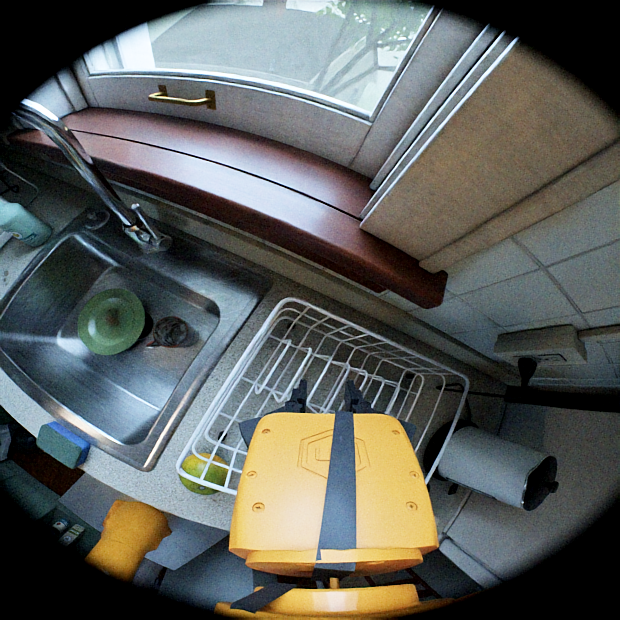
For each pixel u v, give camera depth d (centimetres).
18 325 23.7
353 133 17.6
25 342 24.9
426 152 9.4
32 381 19.3
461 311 26.2
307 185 19.4
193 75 12.9
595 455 16.8
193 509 20.9
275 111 17.0
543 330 19.6
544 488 14.4
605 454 15.2
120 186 27.7
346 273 28.2
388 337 39.8
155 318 44.4
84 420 21.1
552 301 15.6
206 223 30.0
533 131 5.1
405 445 9.7
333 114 15.9
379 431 11.0
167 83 13.6
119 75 11.5
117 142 15.4
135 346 41.0
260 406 30.3
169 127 18.1
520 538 15.2
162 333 39.2
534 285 15.4
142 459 21.9
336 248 17.8
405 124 14.5
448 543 25.1
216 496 23.0
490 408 41.7
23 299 23.7
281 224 17.3
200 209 25.7
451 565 40.4
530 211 8.8
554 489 12.8
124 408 31.2
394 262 18.8
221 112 18.2
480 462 23.8
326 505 5.5
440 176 10.5
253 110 17.4
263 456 8.9
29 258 24.2
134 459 21.5
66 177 27.7
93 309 38.8
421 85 10.0
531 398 54.0
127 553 12.9
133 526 20.1
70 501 20.6
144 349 41.5
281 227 17.5
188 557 23.6
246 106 16.9
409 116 13.4
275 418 12.3
